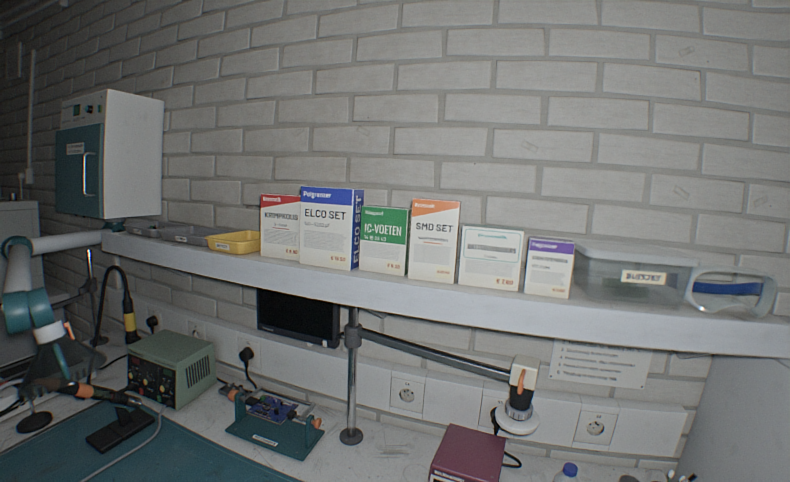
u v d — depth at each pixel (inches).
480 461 23.41
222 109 35.83
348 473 26.02
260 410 28.94
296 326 32.92
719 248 23.12
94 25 43.38
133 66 40.38
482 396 28.28
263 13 33.27
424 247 22.19
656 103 23.62
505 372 22.66
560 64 25.54
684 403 24.67
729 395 20.26
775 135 20.78
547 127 26.45
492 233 21.02
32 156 53.01
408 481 25.59
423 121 29.34
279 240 25.88
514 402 21.92
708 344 15.57
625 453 26.41
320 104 32.14
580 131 25.68
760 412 16.88
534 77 26.25
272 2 32.83
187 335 37.00
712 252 23.26
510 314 18.76
